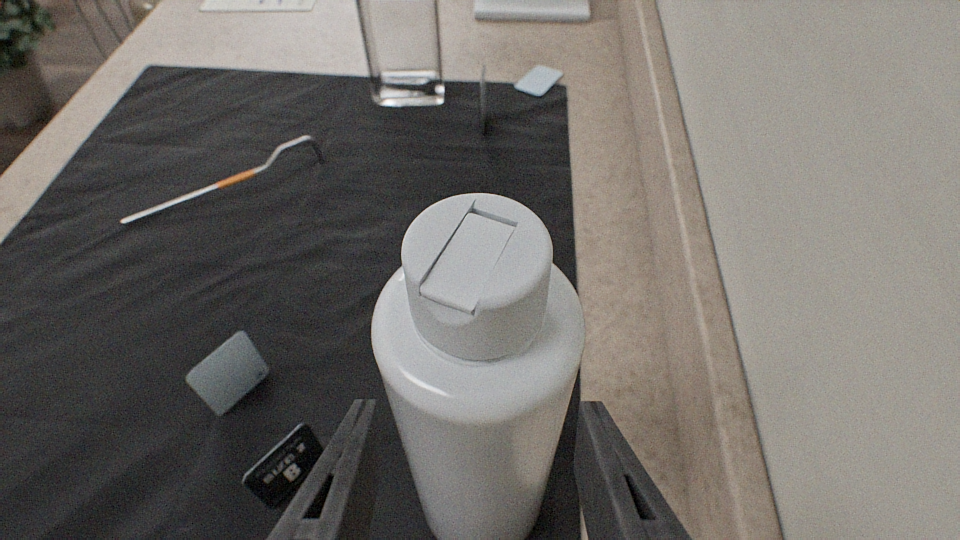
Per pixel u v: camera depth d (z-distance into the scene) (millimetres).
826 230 174
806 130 190
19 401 271
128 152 388
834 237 169
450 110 415
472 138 394
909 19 142
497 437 121
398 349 120
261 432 260
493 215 114
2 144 1748
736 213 245
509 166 374
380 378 277
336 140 393
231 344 247
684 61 338
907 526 132
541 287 105
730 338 233
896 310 140
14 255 330
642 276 317
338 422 263
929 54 134
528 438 128
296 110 417
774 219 209
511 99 423
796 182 194
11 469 251
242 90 434
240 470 249
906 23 143
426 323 110
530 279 102
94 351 289
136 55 469
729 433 208
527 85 431
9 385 277
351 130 401
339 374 279
